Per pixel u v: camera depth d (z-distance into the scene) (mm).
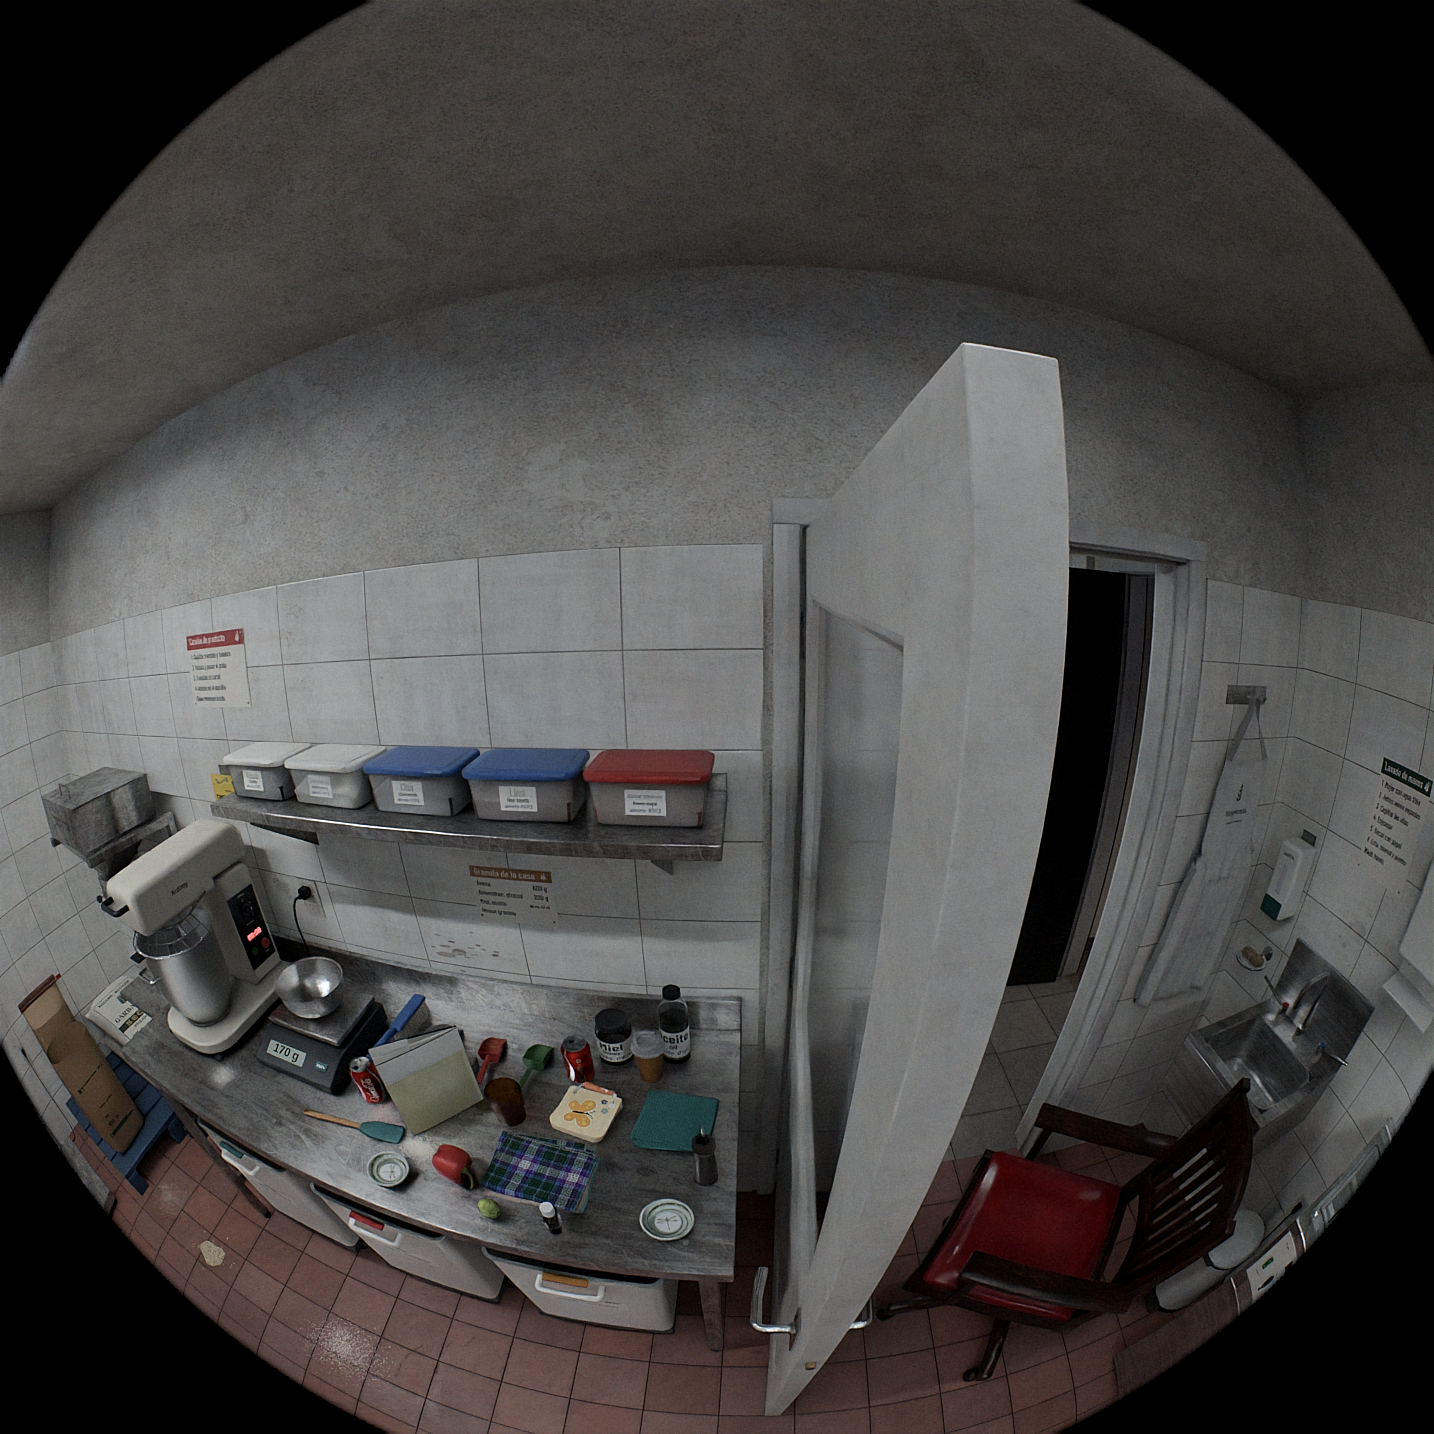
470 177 547
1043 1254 766
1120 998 1297
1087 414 976
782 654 1106
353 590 1122
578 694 1155
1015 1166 1075
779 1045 1329
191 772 1264
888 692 404
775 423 1027
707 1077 1148
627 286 965
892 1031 276
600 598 1110
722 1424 595
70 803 859
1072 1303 522
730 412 1025
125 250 247
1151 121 256
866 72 360
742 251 887
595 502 1075
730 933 1266
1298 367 707
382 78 253
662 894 1249
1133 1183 872
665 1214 772
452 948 1322
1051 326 933
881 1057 294
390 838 961
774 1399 520
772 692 1146
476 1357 732
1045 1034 2124
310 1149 749
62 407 529
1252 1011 996
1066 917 2382
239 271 545
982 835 208
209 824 1140
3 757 884
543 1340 865
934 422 214
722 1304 1068
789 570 1070
